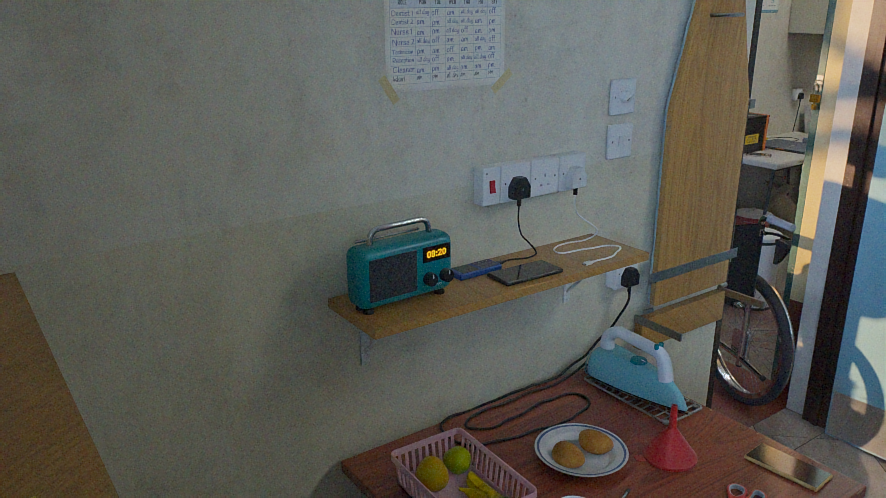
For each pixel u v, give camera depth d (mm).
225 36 1246
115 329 1268
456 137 1579
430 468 1469
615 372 1846
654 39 1854
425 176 1559
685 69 1884
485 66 1573
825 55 2979
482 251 1706
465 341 1749
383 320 1390
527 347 1879
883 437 2836
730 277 3003
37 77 1104
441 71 1512
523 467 1572
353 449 1638
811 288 3034
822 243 2960
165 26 1188
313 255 1453
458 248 1662
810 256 3190
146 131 1213
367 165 1470
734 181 2138
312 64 1349
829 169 2881
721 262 2208
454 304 1462
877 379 2811
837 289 2902
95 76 1148
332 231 1464
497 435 1688
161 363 1331
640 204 1990
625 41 1796
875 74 2641
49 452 676
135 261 1257
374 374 1618
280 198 1381
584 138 1802
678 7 1874
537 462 1589
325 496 1627
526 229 1769
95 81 1150
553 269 1620
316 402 1548
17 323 946
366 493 1518
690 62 1888
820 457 2882
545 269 1620
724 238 2184
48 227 1166
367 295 1390
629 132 1873
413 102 1494
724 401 3285
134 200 1230
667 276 2068
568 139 1772
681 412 1746
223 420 1433
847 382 2907
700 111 1964
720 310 2300
